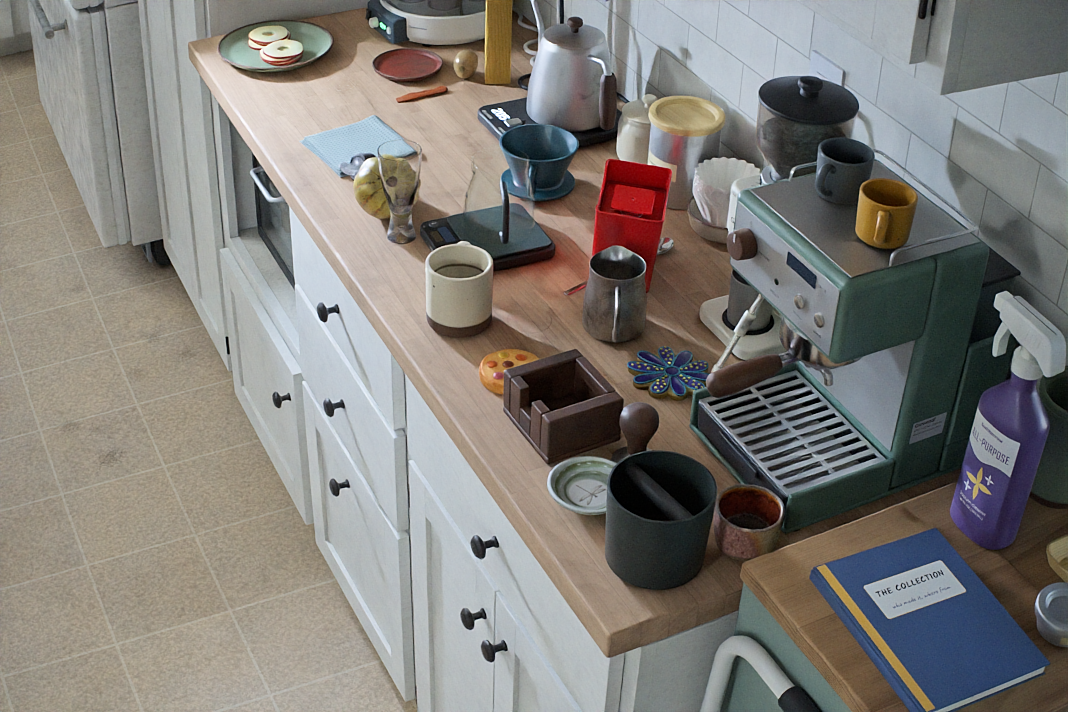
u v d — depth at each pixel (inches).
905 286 58.94
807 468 67.44
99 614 108.10
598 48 90.60
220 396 129.59
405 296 79.28
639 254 78.14
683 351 75.39
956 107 68.21
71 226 151.71
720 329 76.08
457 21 102.77
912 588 57.86
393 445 84.25
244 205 114.35
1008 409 57.10
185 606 109.25
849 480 64.58
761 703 61.94
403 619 92.73
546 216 86.13
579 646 65.77
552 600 67.40
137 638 106.38
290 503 118.86
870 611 56.84
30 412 126.96
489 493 69.08
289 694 102.83
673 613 61.40
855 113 68.97
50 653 104.64
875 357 64.94
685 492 63.97
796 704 57.35
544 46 91.02
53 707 100.52
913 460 66.08
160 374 131.87
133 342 135.62
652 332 77.24
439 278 74.28
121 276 144.33
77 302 140.61
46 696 101.29
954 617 56.56
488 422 71.06
